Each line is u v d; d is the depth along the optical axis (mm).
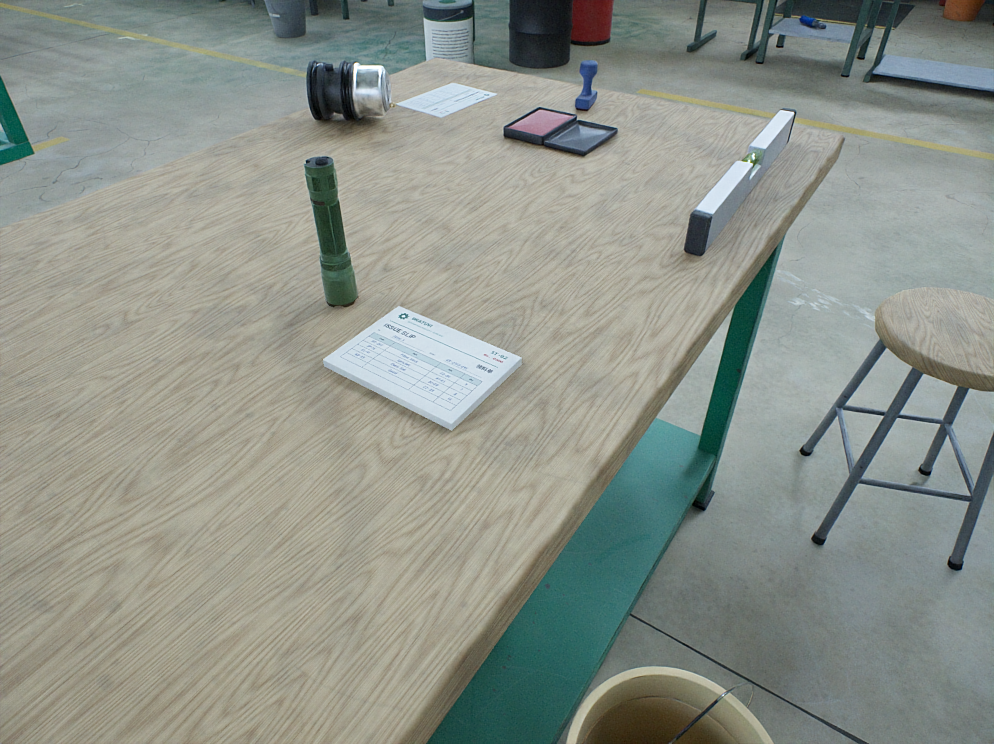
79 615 440
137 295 729
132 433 568
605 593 1211
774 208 875
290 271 765
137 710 393
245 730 385
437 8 3940
